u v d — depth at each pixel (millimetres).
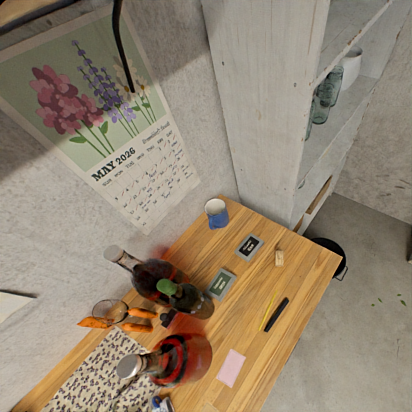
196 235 813
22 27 300
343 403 1176
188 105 568
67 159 404
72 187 439
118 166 485
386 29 930
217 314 672
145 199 588
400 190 1501
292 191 766
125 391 564
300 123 536
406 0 850
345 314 1390
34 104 342
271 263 743
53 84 348
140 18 405
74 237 490
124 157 486
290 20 395
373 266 1533
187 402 569
